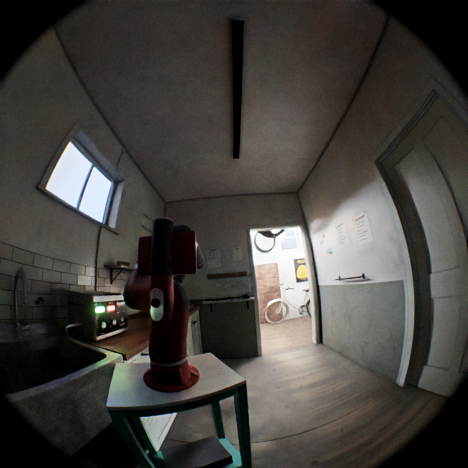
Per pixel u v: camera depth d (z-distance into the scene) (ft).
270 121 4.241
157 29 1.155
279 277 13.112
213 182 7.477
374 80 1.651
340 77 2.242
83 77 1.506
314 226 7.284
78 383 0.648
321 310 6.586
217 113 3.902
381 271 3.170
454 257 0.910
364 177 3.567
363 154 3.347
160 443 1.066
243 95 3.331
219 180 7.363
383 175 2.828
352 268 4.556
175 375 1.154
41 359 0.757
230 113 3.934
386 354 2.229
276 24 1.218
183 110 3.639
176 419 2.170
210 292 7.286
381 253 3.200
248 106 3.702
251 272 7.489
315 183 6.651
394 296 2.553
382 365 2.194
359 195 3.955
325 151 5.308
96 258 3.249
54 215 1.968
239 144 5.031
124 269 4.127
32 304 1.143
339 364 3.789
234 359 6.180
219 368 1.565
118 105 2.855
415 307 1.767
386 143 2.326
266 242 14.374
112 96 2.501
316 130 4.423
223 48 1.946
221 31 1.490
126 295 1.705
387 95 1.569
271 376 4.329
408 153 1.862
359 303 4.010
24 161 0.995
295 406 2.434
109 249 3.879
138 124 3.736
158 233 1.706
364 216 3.851
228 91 3.190
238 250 7.870
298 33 1.341
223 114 3.955
